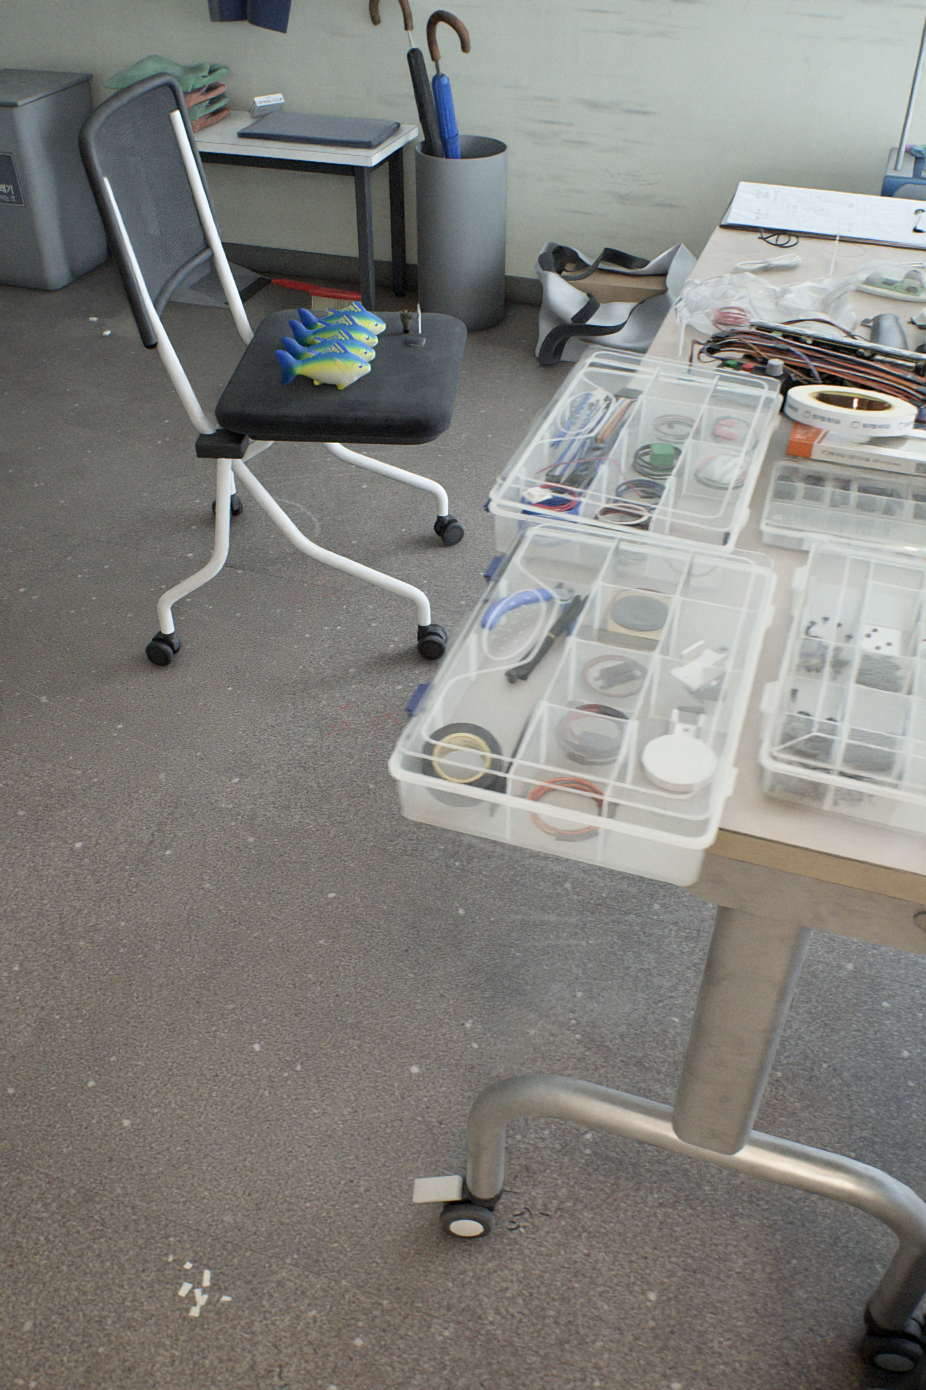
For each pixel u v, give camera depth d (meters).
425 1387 1.154
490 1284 1.233
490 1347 1.184
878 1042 1.462
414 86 2.995
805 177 2.917
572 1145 1.357
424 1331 1.196
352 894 1.653
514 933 1.599
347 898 1.648
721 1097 0.978
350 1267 1.247
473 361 3.052
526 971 1.550
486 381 2.957
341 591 2.235
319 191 3.365
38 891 1.657
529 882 1.670
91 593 2.232
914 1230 1.004
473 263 3.086
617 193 3.094
